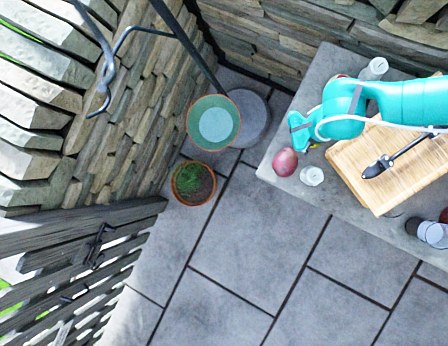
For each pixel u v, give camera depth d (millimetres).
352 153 749
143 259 1861
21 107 759
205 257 1776
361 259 1592
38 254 903
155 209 1666
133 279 1877
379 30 764
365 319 1591
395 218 845
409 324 1546
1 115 784
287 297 1683
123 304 1893
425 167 709
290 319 1675
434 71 818
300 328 1664
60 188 982
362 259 1591
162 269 1835
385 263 1566
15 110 757
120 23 885
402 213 841
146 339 1863
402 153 693
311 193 894
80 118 923
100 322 1728
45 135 819
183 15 1157
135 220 1525
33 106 768
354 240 1598
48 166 875
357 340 1600
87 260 1193
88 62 873
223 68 1738
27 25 740
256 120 1611
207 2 1100
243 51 1420
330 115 498
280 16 933
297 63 1225
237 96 1632
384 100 448
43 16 744
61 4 749
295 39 1059
